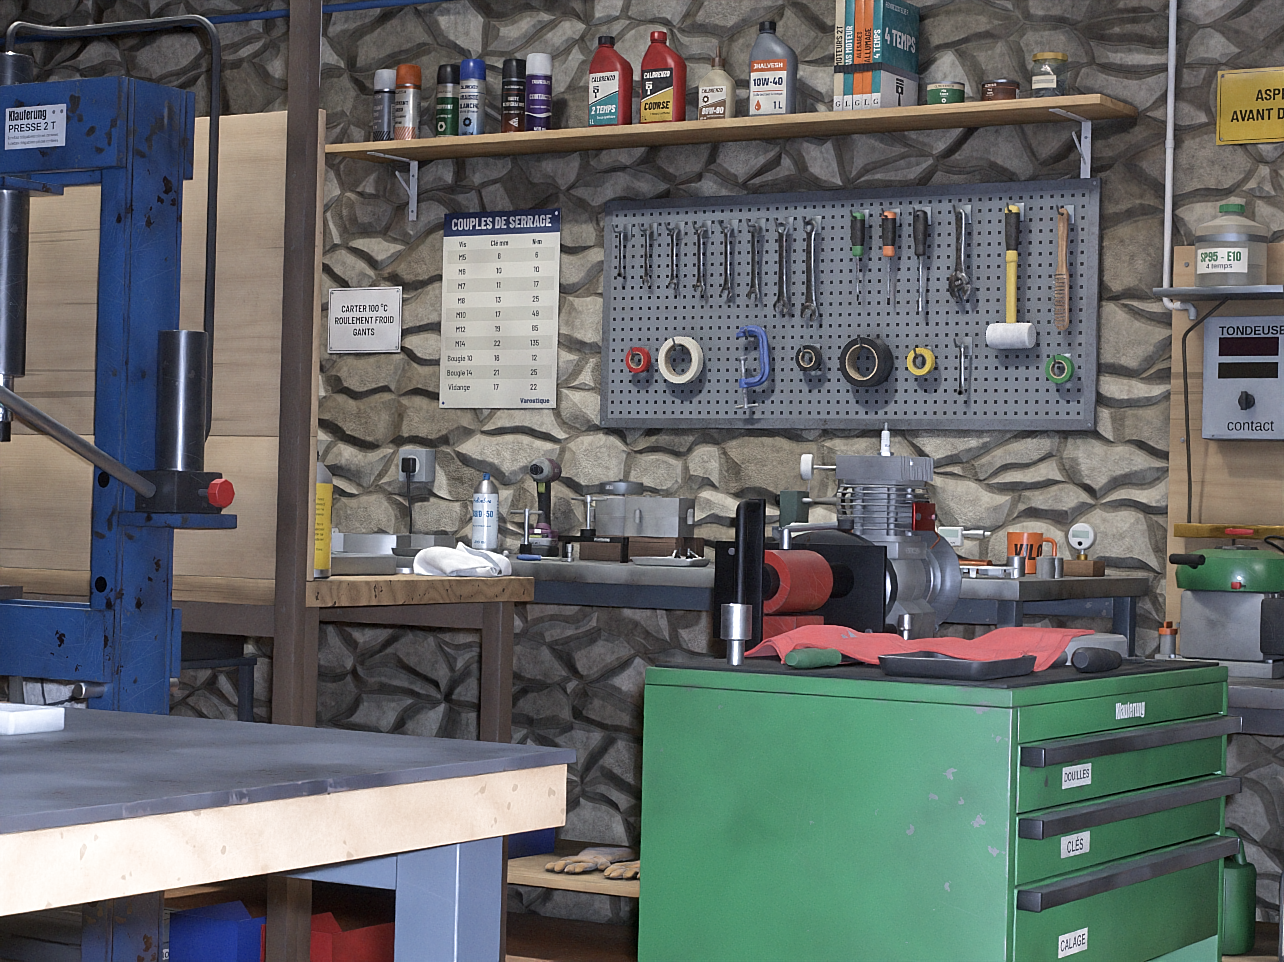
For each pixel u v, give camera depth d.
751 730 2.704
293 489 3.995
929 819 2.596
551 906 6.580
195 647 6.858
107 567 3.769
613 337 6.493
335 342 6.969
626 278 6.477
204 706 7.191
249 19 7.089
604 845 6.430
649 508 6.050
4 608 3.844
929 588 3.786
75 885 1.205
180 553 4.148
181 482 3.725
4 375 3.954
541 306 6.626
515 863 6.067
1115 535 5.814
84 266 4.269
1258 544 5.608
